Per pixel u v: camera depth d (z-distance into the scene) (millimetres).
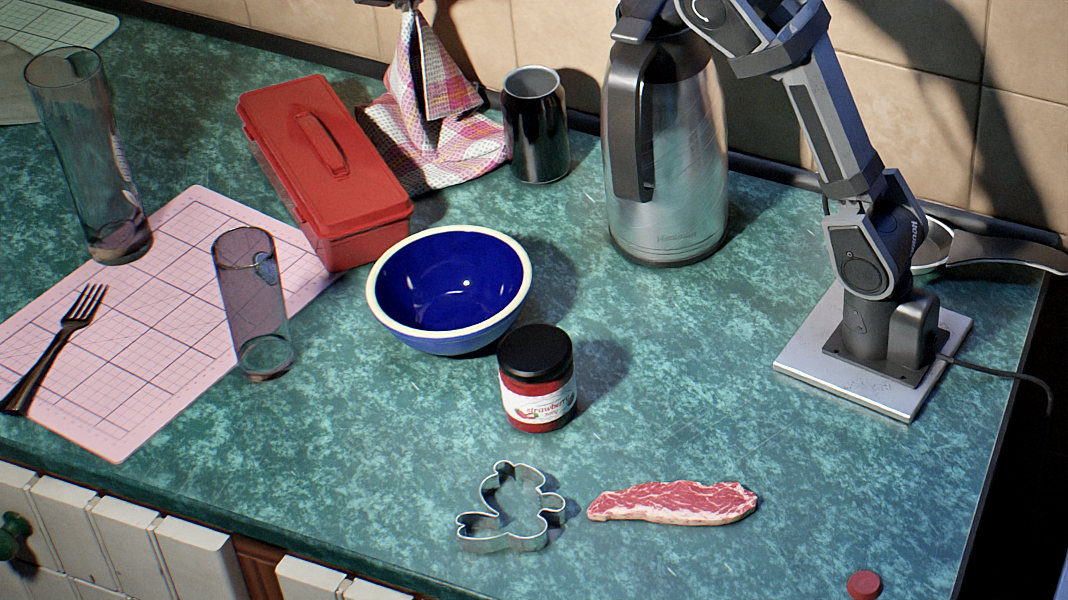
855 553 1373
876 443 1469
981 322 1597
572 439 1451
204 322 1530
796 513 1402
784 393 1509
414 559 1342
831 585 1347
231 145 1736
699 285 1613
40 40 1855
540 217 1677
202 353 1500
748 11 1332
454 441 1441
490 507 1363
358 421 1452
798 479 1431
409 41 1680
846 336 1529
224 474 1398
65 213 1639
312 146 1640
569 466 1427
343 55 1849
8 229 1616
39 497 1470
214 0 1870
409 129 1706
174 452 1413
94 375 1471
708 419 1479
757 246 1663
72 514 1470
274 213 1658
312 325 1540
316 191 1585
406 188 1687
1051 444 1877
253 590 1494
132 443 1414
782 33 1341
